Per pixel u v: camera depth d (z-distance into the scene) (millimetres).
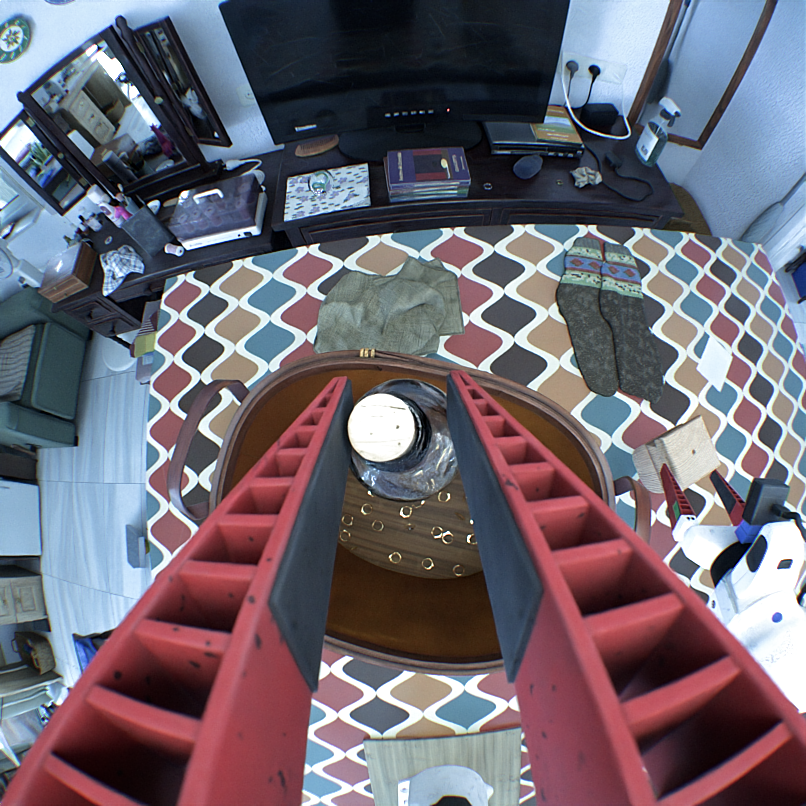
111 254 984
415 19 537
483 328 712
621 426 650
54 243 1211
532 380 682
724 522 584
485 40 590
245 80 813
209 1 503
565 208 903
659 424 645
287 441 72
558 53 602
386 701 557
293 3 460
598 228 757
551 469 57
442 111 811
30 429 1286
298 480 57
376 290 731
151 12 459
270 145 1097
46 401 1384
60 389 1494
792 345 659
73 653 1382
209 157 1083
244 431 383
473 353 701
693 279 716
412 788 462
